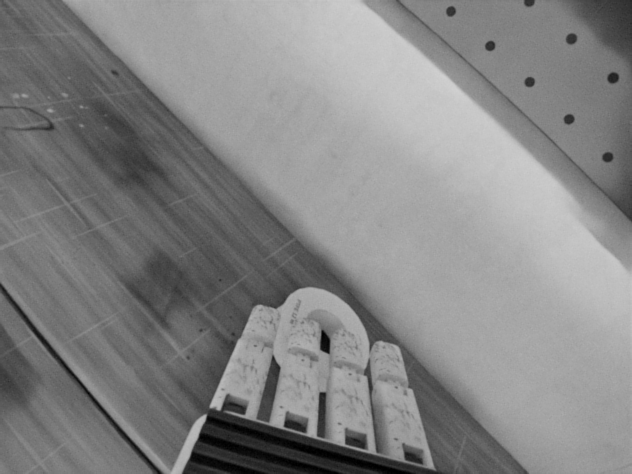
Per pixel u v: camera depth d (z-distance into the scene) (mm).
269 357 170
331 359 192
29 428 147
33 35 280
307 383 159
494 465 263
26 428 146
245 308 236
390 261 296
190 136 304
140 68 341
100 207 225
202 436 106
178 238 241
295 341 187
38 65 264
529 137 226
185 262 233
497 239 255
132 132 274
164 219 244
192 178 278
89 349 177
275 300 252
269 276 261
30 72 257
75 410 159
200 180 281
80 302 187
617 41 173
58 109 251
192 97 325
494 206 249
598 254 229
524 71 195
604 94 183
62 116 249
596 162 194
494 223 252
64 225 206
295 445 114
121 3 326
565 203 229
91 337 180
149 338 195
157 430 171
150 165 265
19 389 152
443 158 253
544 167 228
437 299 289
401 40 240
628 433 255
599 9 172
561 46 184
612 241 224
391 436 146
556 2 179
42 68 265
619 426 256
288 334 219
